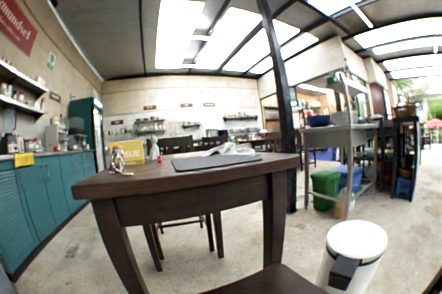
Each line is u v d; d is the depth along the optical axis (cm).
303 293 25.1
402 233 58.6
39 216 80.4
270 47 155.3
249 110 643.5
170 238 131.8
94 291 55.5
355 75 332.1
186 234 138.8
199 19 274.0
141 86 504.1
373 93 477.3
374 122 155.8
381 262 49.4
